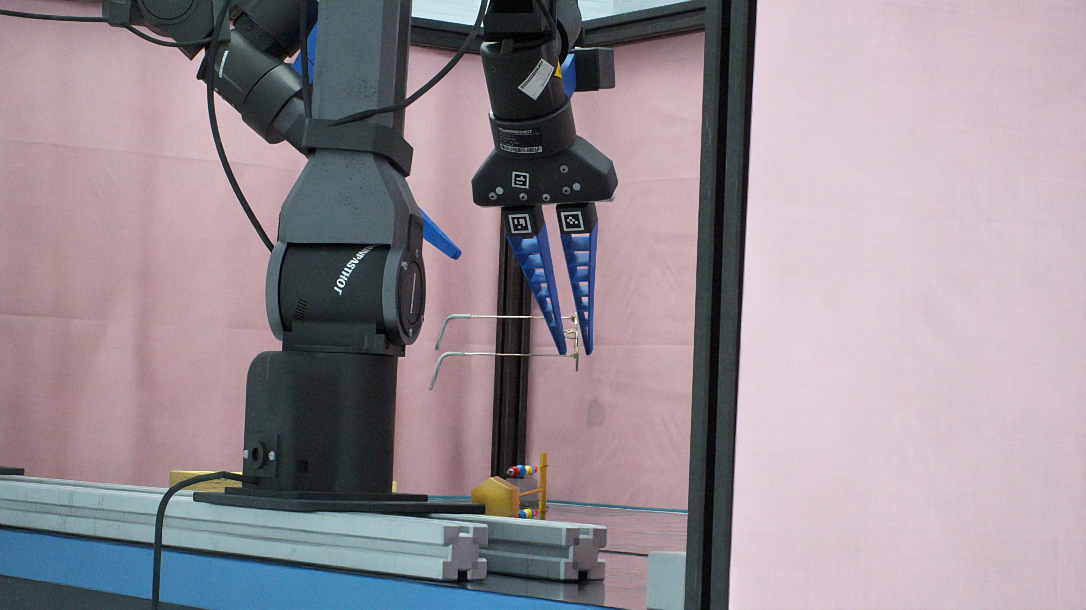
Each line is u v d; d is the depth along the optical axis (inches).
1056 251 47.42
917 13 46.45
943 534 46.24
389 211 59.47
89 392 108.84
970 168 46.75
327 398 58.73
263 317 113.35
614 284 115.01
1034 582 46.88
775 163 44.55
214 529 60.96
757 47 44.29
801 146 44.89
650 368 112.62
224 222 112.23
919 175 46.36
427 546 53.20
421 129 118.61
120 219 109.44
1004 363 46.81
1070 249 47.61
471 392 120.42
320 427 58.60
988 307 46.74
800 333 44.84
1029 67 47.31
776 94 44.56
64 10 108.54
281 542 57.86
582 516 98.74
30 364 107.16
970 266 46.66
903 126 46.24
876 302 45.82
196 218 111.80
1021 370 46.94
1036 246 47.20
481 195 77.02
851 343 45.47
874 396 45.72
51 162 107.81
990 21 47.02
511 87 74.41
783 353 44.63
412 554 53.52
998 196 46.92
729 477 44.19
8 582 69.97
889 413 45.88
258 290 113.21
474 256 120.56
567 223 76.88
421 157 118.59
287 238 59.98
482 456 120.49
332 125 59.80
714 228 45.01
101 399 109.01
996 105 46.99
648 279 113.01
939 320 46.40
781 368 44.61
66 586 66.90
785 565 44.58
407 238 59.57
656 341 112.50
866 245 45.73
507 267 119.93
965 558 46.37
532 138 74.95
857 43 45.72
